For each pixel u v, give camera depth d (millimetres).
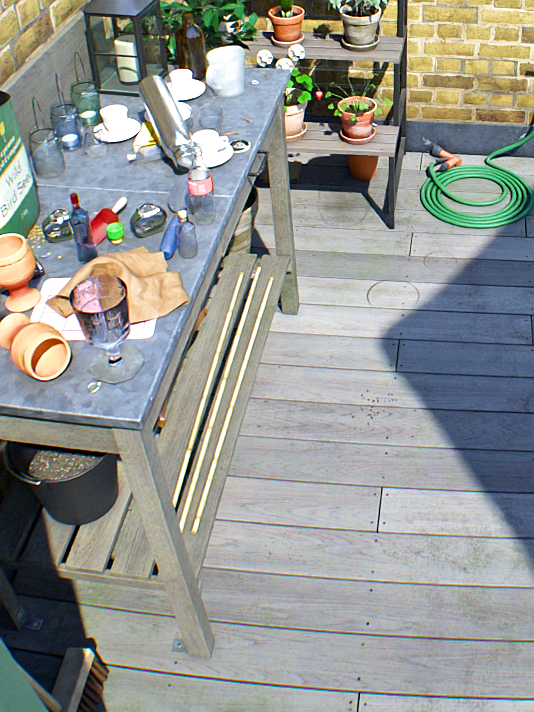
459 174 3578
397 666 1795
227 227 1957
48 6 2099
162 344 1471
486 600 1956
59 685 1576
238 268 2611
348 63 3545
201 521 1826
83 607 1846
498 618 1914
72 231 1606
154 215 1801
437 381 2586
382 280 2993
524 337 2772
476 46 3501
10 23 1903
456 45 3497
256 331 2364
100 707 1638
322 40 3209
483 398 2535
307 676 1758
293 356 2643
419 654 1824
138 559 1724
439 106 3643
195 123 2147
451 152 3744
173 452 1988
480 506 2197
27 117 1947
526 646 1853
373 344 2711
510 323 2828
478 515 2172
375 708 1704
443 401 2517
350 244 3154
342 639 1845
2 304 1524
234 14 2774
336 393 2521
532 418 2474
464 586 1998
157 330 1500
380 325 2789
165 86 2030
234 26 2810
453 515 2169
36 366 1390
